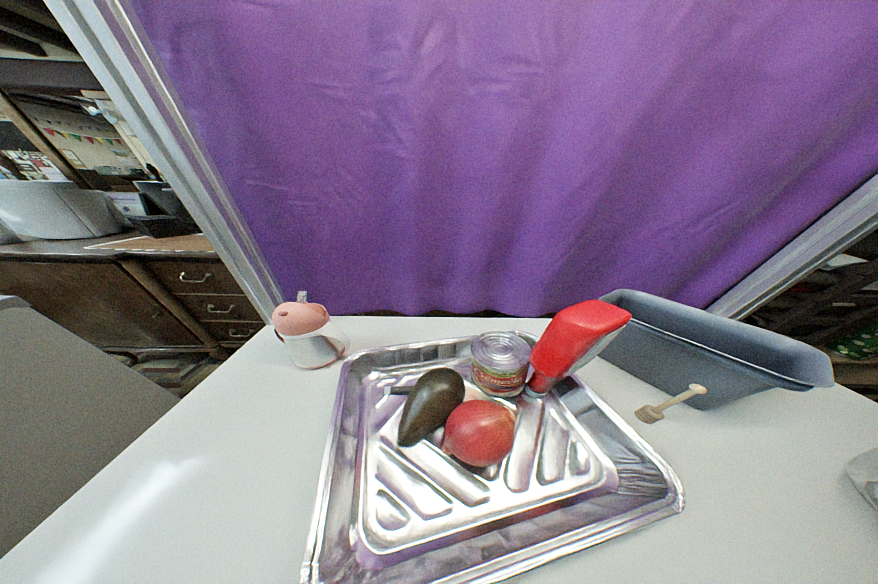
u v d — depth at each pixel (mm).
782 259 386
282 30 221
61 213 772
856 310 568
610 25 226
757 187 324
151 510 191
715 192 335
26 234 784
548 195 336
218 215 290
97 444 711
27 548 170
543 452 243
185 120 245
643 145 297
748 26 232
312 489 208
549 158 309
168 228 871
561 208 341
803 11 227
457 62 248
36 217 744
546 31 226
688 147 307
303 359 313
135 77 203
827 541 188
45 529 179
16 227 763
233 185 316
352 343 398
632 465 217
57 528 180
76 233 811
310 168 300
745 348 298
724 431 273
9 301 549
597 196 328
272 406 283
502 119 273
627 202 355
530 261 410
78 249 712
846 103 262
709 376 271
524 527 182
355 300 466
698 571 171
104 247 735
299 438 249
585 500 206
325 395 300
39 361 597
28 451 586
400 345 333
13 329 557
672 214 365
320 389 308
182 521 186
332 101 262
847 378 663
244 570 164
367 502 199
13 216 735
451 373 282
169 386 1077
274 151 282
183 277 806
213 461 226
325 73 246
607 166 302
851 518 203
